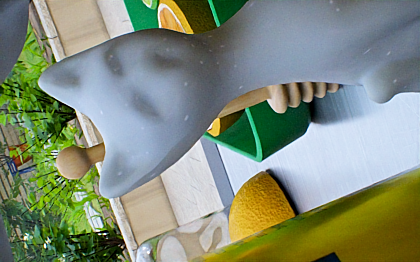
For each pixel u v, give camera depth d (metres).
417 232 0.225
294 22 0.237
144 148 0.234
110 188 0.235
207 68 0.233
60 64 0.245
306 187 0.477
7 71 0.191
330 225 0.231
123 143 0.234
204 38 0.242
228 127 0.458
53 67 0.245
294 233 0.233
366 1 0.238
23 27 0.191
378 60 0.251
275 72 0.244
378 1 0.238
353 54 0.244
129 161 0.237
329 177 0.437
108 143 0.237
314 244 0.227
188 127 0.234
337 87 0.380
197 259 0.239
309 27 0.236
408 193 0.235
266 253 0.227
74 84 0.242
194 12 0.436
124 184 0.235
